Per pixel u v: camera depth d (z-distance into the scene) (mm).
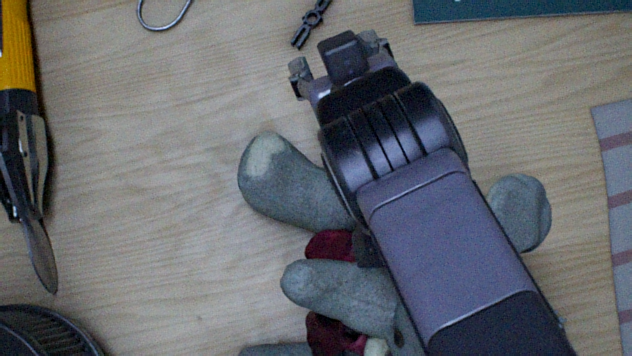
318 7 808
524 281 388
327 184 759
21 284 798
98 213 804
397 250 423
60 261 800
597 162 802
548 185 800
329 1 817
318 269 621
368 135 476
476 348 372
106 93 816
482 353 369
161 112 813
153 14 823
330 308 630
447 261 408
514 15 813
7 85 767
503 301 383
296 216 768
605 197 798
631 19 816
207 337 791
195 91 815
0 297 797
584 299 789
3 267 800
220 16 822
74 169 809
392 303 622
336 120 495
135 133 812
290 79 658
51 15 825
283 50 818
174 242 800
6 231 804
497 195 594
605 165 800
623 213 795
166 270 798
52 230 803
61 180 808
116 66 819
